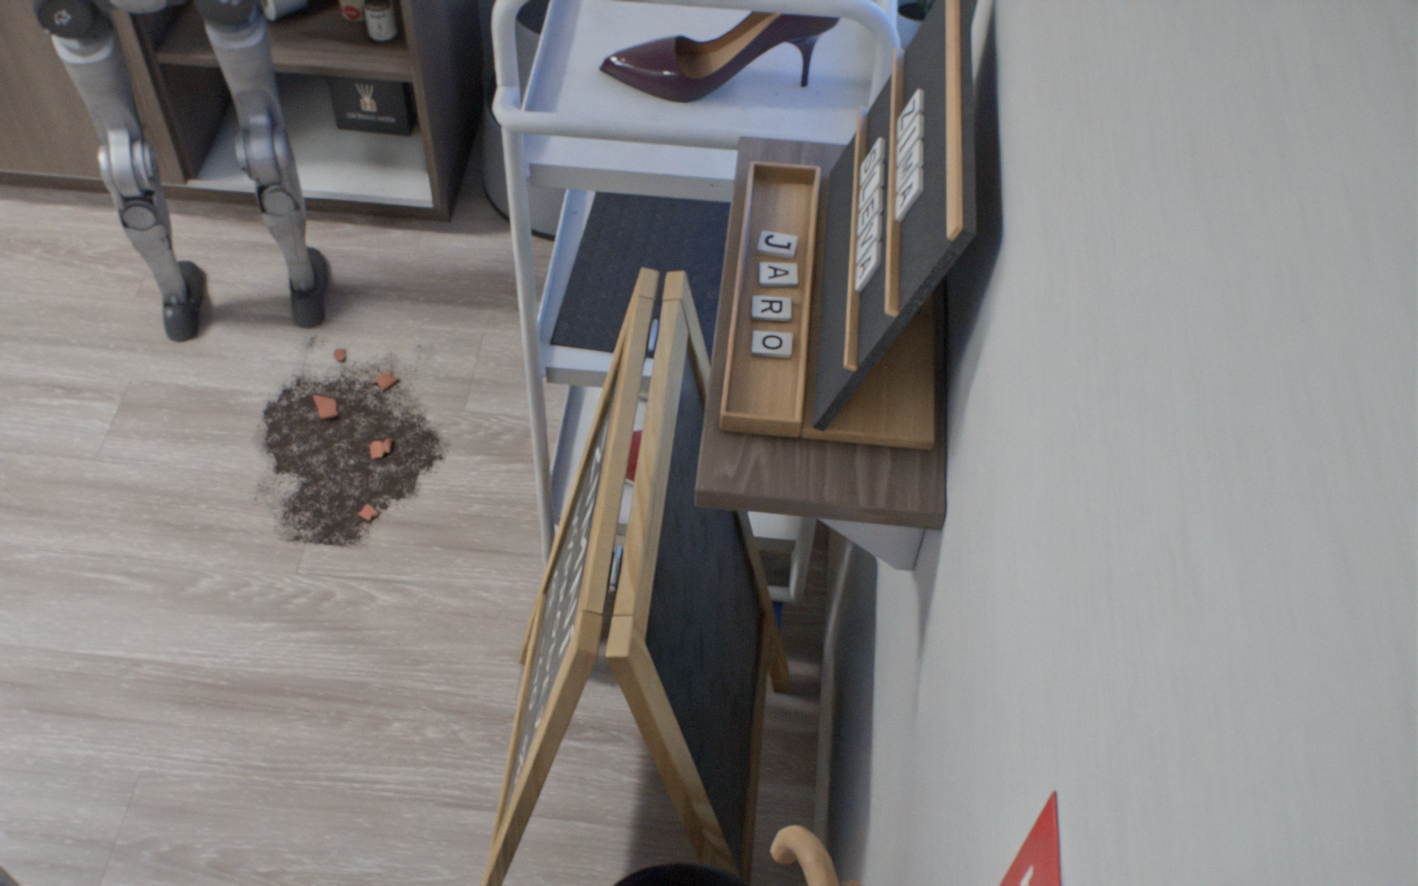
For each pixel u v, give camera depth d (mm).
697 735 1553
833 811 1737
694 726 1540
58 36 2086
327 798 2066
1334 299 377
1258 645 406
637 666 1274
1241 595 424
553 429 2470
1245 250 451
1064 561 655
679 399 1511
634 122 1371
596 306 1853
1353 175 373
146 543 2329
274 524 2351
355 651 2210
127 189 2312
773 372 1111
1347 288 369
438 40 2522
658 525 1372
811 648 2214
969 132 948
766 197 1228
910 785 1087
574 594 1497
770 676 2126
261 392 2519
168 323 2560
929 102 1028
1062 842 606
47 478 2407
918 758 1059
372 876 1997
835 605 2048
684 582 1510
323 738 2123
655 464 1370
